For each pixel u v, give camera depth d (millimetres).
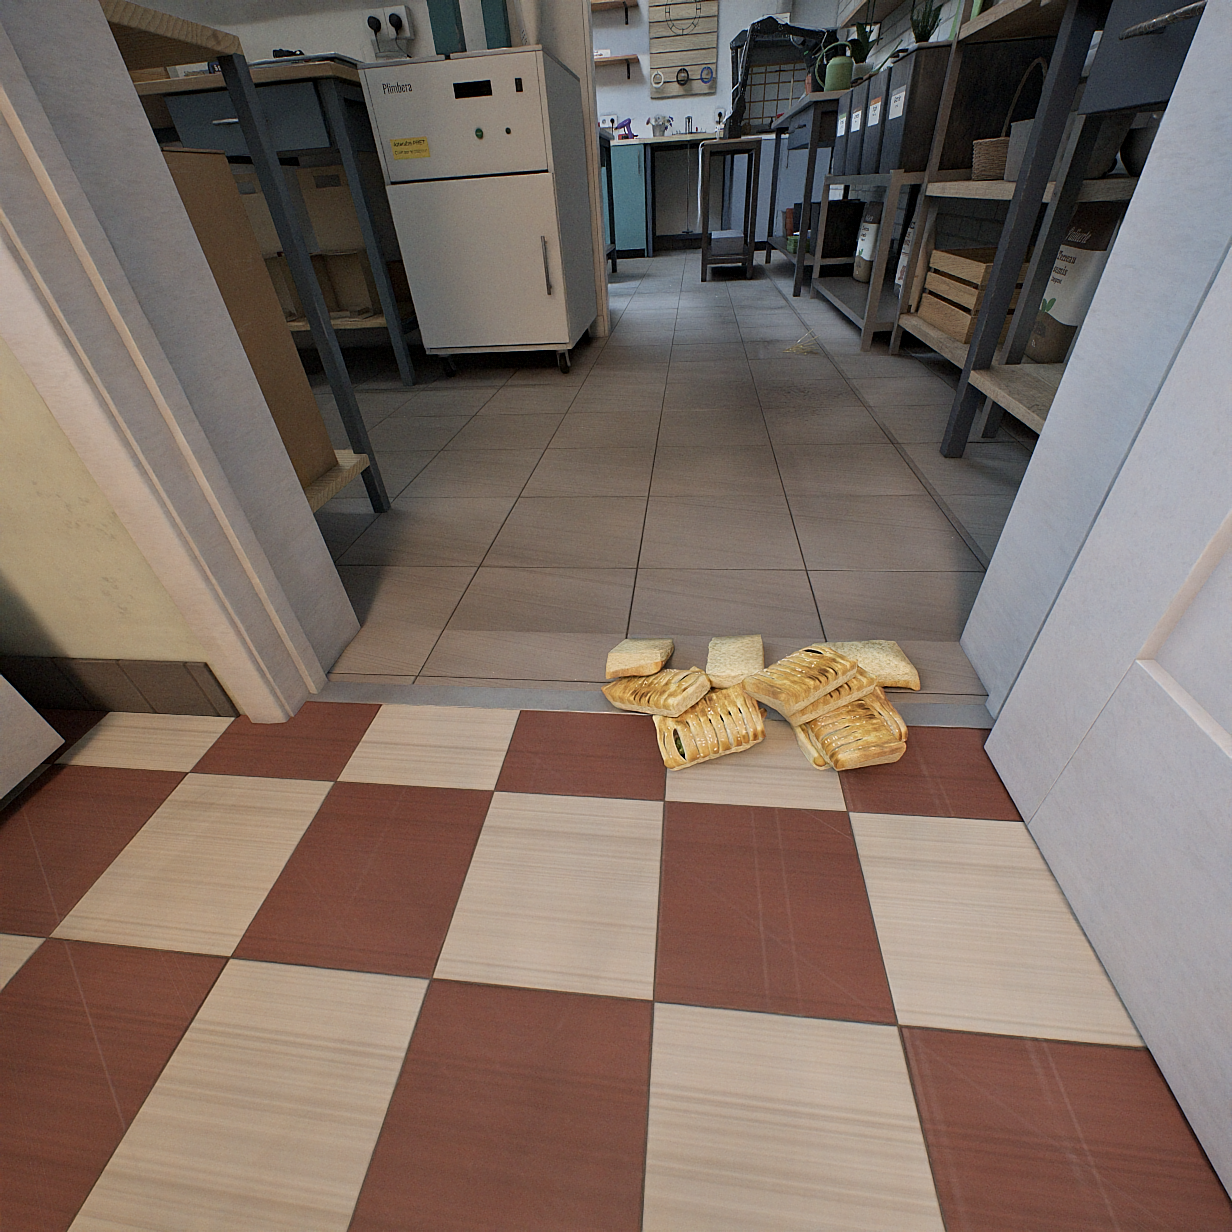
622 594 984
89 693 798
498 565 1084
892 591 947
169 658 745
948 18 2705
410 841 627
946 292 1778
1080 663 513
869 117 2208
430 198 1830
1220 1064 379
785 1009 480
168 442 591
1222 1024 378
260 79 1645
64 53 484
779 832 611
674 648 862
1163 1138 403
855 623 885
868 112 2222
